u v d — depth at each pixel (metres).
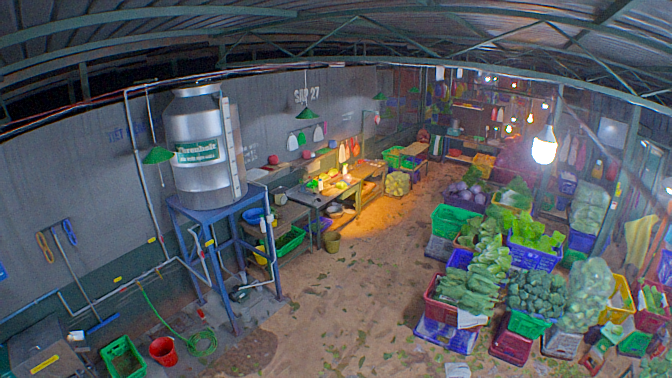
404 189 6.176
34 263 1.842
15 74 2.053
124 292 2.730
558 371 2.303
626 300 2.274
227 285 3.882
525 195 4.033
